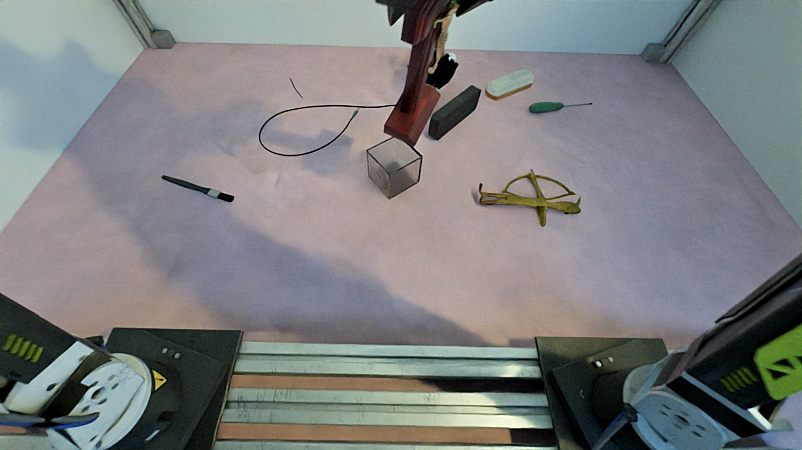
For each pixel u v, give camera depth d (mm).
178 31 878
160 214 593
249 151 682
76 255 545
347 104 771
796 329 169
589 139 722
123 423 310
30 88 607
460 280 534
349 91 798
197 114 742
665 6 804
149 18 849
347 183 640
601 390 377
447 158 682
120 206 600
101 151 675
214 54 874
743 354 201
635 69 874
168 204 605
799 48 608
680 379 257
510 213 609
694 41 826
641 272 548
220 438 407
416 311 504
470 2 294
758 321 185
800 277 190
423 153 688
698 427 265
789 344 176
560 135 727
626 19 833
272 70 839
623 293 527
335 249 560
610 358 407
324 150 688
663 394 277
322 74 834
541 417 396
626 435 336
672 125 753
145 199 610
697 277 545
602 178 660
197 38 894
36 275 524
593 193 638
